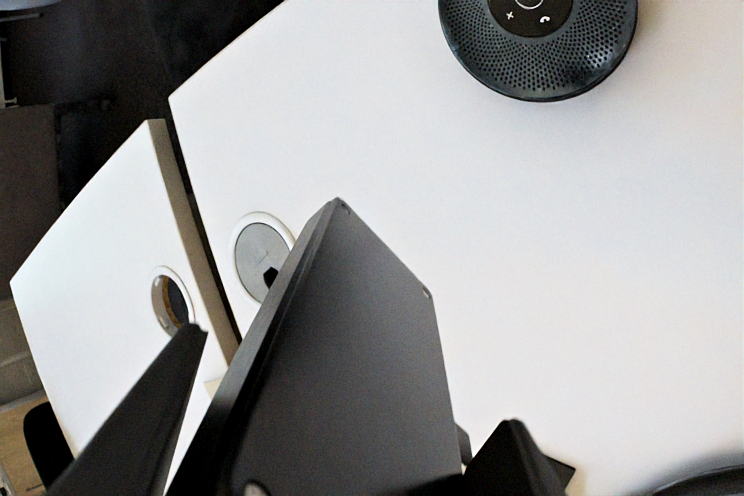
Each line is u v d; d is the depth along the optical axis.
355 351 0.069
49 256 0.763
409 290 0.114
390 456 0.056
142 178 0.532
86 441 0.875
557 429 0.325
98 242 0.628
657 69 0.245
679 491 0.274
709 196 0.242
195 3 0.767
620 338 0.290
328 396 0.055
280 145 0.416
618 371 0.294
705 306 0.254
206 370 0.532
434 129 0.336
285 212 0.427
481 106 0.314
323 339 0.064
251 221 0.450
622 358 0.291
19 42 2.497
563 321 0.311
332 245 0.093
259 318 0.069
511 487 0.056
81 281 0.691
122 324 0.632
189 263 0.508
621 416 0.296
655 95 0.249
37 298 0.856
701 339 0.258
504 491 0.057
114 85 1.826
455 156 0.332
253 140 0.432
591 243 0.291
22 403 2.064
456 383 0.366
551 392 0.324
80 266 0.682
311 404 0.051
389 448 0.057
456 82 0.320
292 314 0.062
